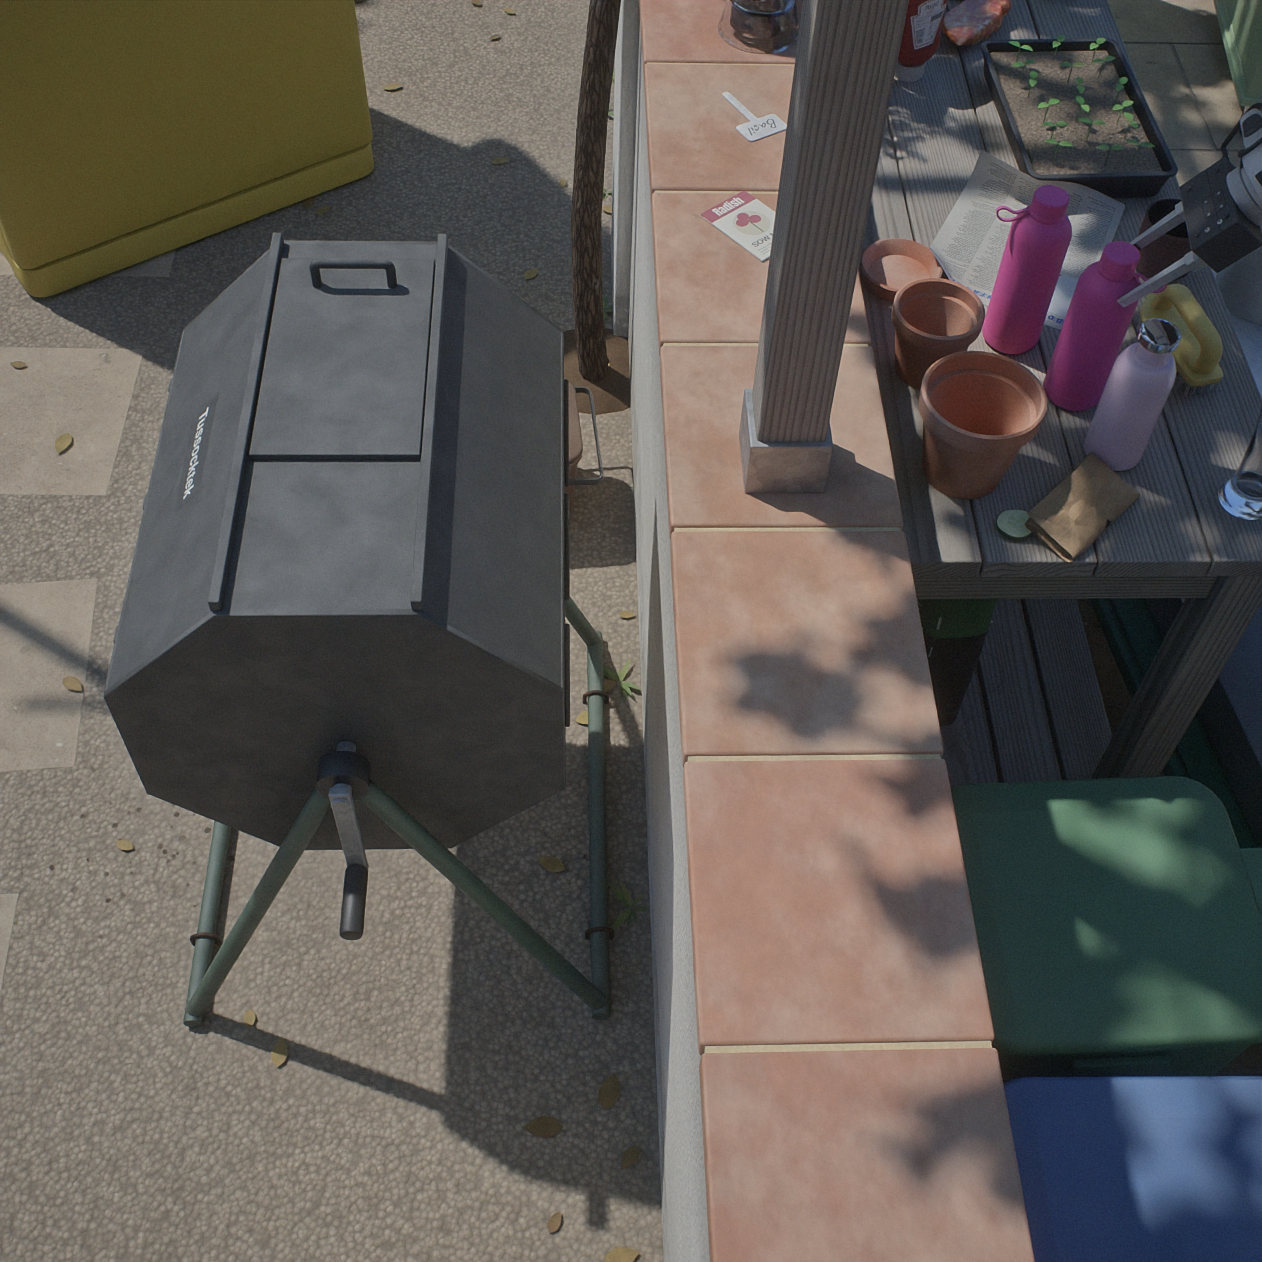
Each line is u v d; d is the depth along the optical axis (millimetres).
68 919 2331
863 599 1489
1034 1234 1587
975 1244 1126
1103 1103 1673
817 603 1484
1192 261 1635
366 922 2346
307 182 3344
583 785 2507
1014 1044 1718
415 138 3537
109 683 1649
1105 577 1799
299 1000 2266
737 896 1291
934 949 1268
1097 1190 1613
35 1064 2194
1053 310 1965
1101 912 1810
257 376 1721
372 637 1573
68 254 3111
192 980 2252
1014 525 1728
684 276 1768
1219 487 1788
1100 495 1733
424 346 1768
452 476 1691
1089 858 1853
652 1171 2134
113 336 3104
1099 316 1731
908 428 1827
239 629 1555
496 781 1814
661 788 2057
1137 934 1794
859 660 1444
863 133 1228
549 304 3210
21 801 2451
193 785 1799
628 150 2780
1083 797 1909
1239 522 1756
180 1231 2063
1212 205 1620
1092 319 1738
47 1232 2056
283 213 3358
